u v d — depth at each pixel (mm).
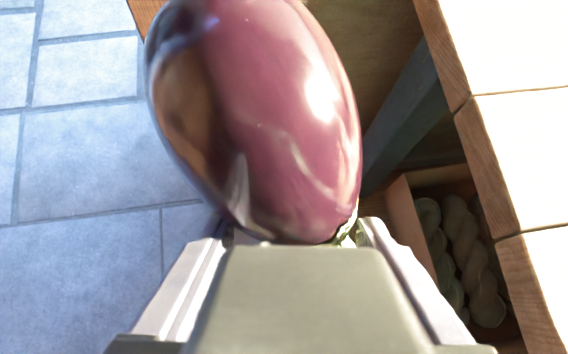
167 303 112
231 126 129
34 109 1171
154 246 1043
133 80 1221
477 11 373
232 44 126
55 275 1002
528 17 375
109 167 1115
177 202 1093
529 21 373
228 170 137
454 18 368
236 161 134
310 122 134
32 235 1035
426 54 461
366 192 872
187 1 132
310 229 156
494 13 374
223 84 126
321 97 136
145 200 1086
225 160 135
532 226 299
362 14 480
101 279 1006
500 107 336
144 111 1184
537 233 297
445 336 97
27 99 1182
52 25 1279
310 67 134
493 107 335
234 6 129
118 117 1172
